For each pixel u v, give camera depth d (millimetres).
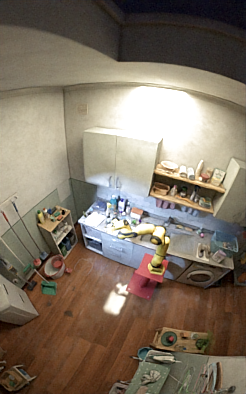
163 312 1720
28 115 1285
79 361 991
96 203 2402
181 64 463
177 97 1221
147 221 2166
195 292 1960
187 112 1274
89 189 2474
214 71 418
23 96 1103
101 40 369
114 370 922
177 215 2056
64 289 1946
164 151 1631
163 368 624
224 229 1846
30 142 1469
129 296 1961
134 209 2188
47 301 1711
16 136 1250
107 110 1589
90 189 2464
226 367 260
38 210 1842
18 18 86
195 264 1705
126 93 1389
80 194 2643
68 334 1333
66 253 2489
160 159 1708
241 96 614
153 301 1887
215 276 1716
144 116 1481
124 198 2267
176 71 584
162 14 286
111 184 1828
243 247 1862
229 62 351
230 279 2058
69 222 2435
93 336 1369
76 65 581
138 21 350
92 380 741
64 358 985
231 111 1053
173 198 1723
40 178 1821
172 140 1519
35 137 1514
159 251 1355
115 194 2292
